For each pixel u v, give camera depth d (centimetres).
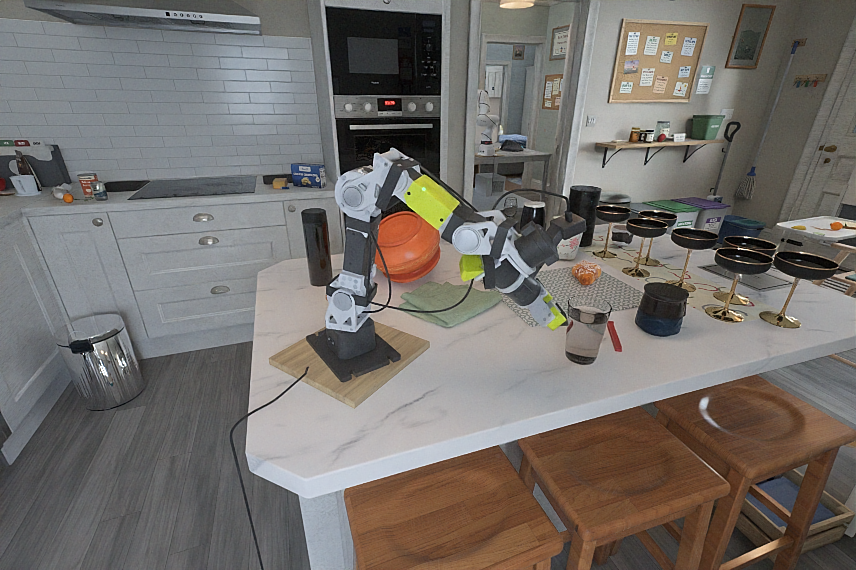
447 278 122.5
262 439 65.4
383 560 74.3
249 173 274.6
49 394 204.9
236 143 265.5
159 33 233.2
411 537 79.1
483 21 546.3
